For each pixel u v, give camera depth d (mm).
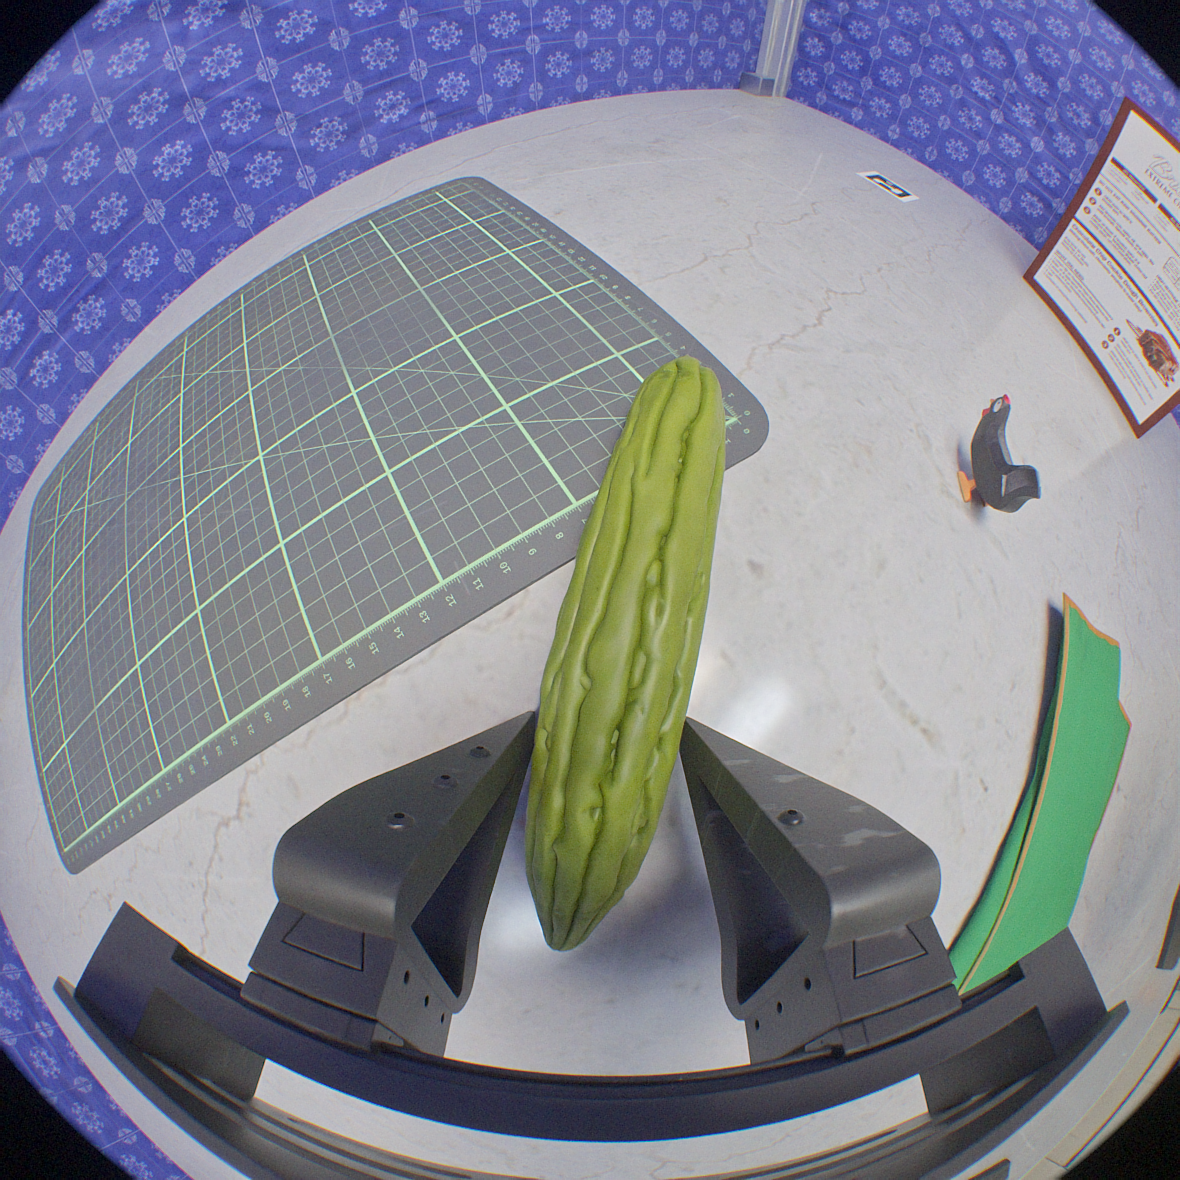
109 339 190
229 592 143
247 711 129
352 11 108
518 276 193
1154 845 90
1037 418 181
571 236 206
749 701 136
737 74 360
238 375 180
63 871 88
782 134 306
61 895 81
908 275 216
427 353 177
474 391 169
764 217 226
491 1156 70
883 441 168
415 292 192
